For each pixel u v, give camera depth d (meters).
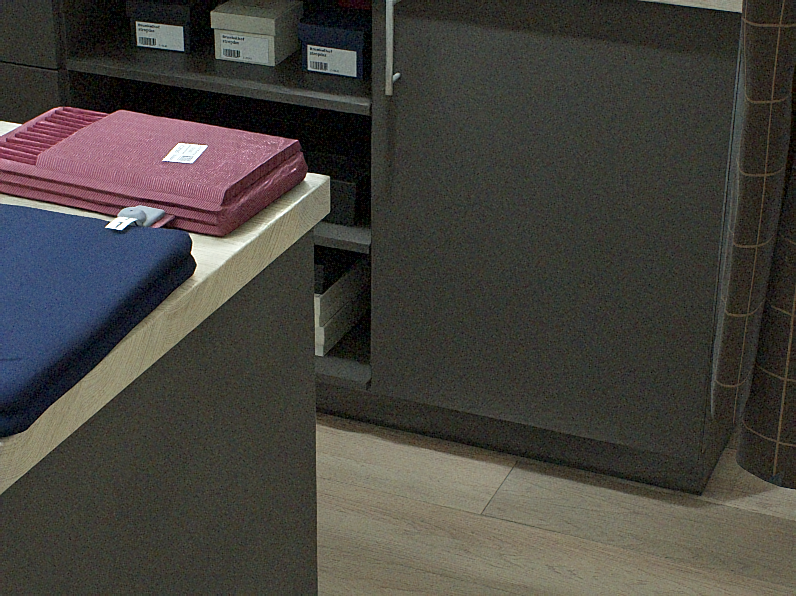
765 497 2.996
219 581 1.697
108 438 1.440
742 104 2.697
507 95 2.769
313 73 3.033
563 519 2.927
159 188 1.615
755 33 1.464
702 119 2.660
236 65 3.068
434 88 2.814
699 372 2.835
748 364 1.595
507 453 3.115
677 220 2.743
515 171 2.818
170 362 1.519
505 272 2.899
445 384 3.034
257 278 1.655
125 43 3.173
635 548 2.852
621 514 2.943
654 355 2.854
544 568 2.798
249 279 1.615
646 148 2.714
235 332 1.631
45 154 1.668
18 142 1.719
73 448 1.390
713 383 1.612
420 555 2.827
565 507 2.960
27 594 1.364
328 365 3.157
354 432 3.178
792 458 1.622
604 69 2.689
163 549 1.571
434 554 2.830
